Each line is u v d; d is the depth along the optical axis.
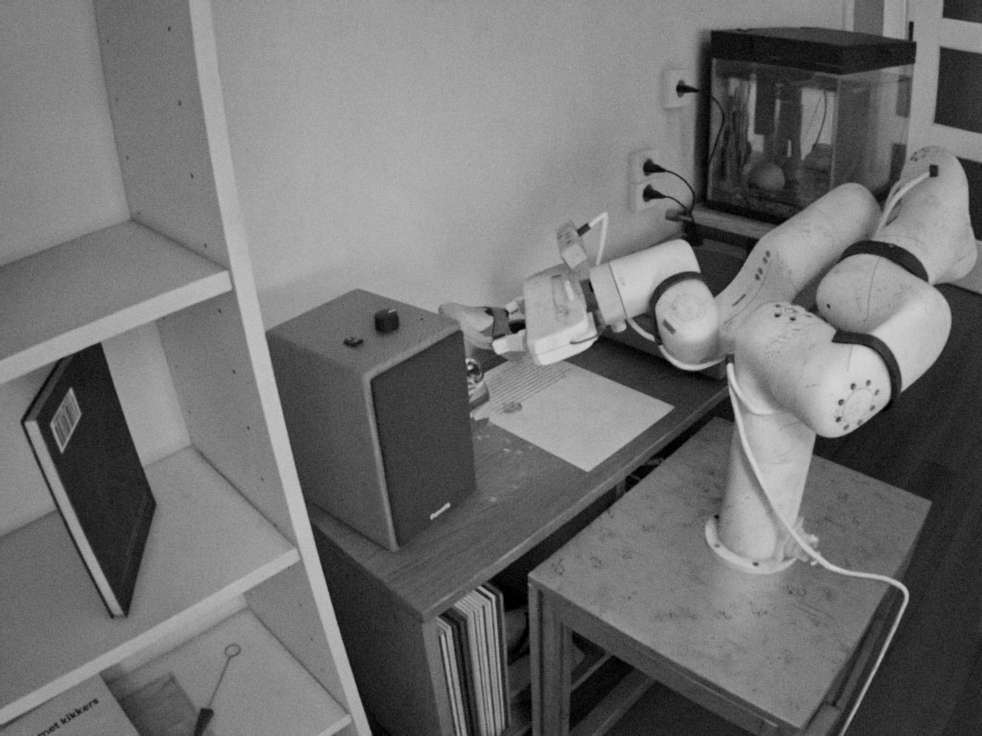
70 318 0.534
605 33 1.290
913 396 2.183
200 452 0.904
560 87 1.254
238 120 0.868
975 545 1.562
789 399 0.685
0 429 0.727
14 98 0.632
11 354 0.483
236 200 0.576
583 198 1.396
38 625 0.634
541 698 0.971
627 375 1.197
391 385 0.759
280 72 0.885
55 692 0.576
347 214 1.035
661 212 1.604
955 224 0.701
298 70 0.902
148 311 0.556
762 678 0.690
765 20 1.693
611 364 1.232
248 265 0.604
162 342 0.849
